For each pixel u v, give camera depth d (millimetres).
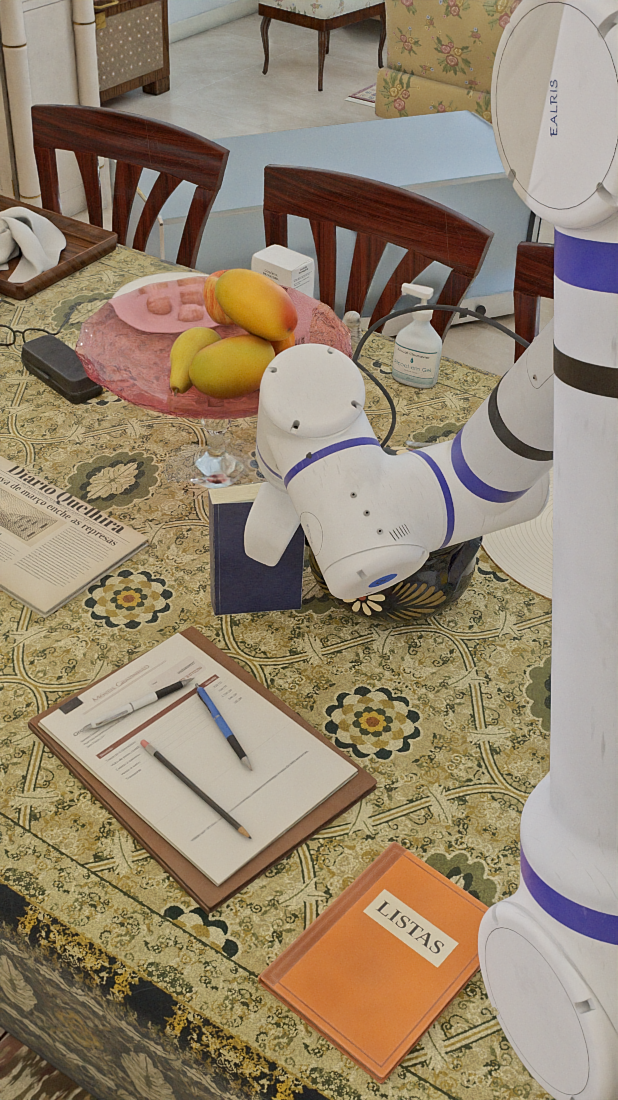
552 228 4192
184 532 1563
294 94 5224
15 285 2024
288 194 2235
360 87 5336
